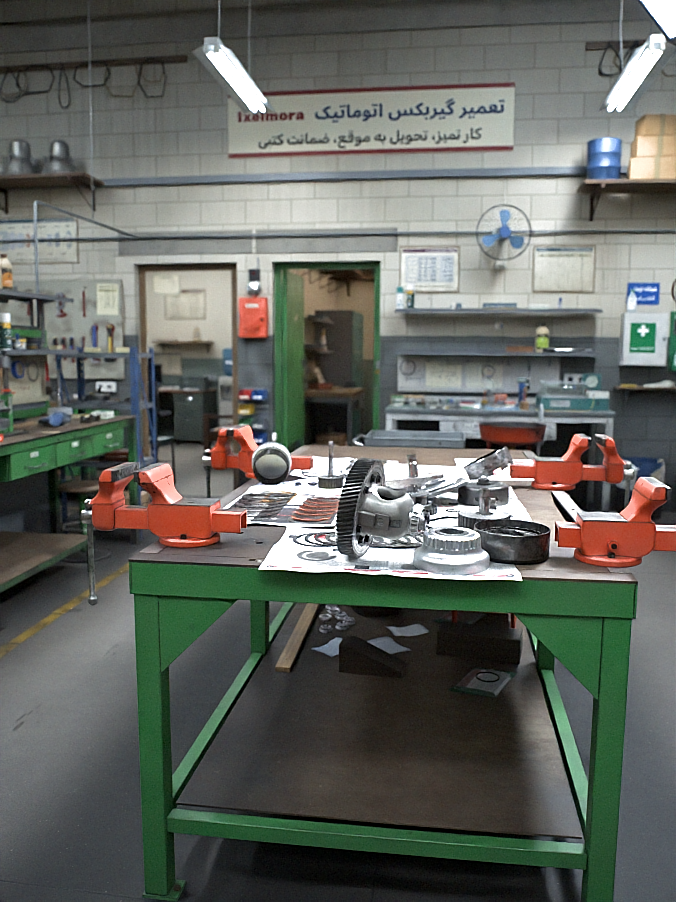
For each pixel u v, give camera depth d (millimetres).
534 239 6300
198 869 1949
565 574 1638
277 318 6775
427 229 6408
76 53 6635
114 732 2656
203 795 1906
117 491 1919
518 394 6290
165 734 1808
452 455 3504
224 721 2346
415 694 2484
